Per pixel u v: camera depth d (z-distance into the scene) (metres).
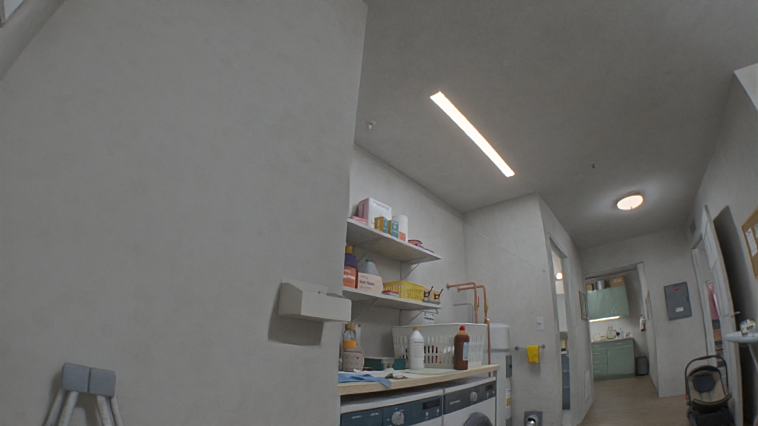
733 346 1.579
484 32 1.373
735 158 1.512
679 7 0.970
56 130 0.368
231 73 0.680
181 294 0.499
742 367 1.657
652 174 2.401
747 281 1.596
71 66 0.392
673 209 3.062
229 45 0.688
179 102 0.567
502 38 1.393
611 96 1.636
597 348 5.748
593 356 5.747
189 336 0.489
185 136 0.568
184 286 0.507
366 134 2.209
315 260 0.754
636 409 2.818
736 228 1.727
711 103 1.462
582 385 3.159
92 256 0.393
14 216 0.300
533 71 1.566
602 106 1.732
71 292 0.353
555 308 2.516
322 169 0.843
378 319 2.060
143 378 0.405
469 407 1.419
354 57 1.089
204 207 0.573
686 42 1.131
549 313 2.444
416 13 1.308
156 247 0.484
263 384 0.568
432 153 2.398
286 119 0.785
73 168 0.388
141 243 0.464
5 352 0.247
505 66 1.562
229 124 0.654
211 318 0.530
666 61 1.287
